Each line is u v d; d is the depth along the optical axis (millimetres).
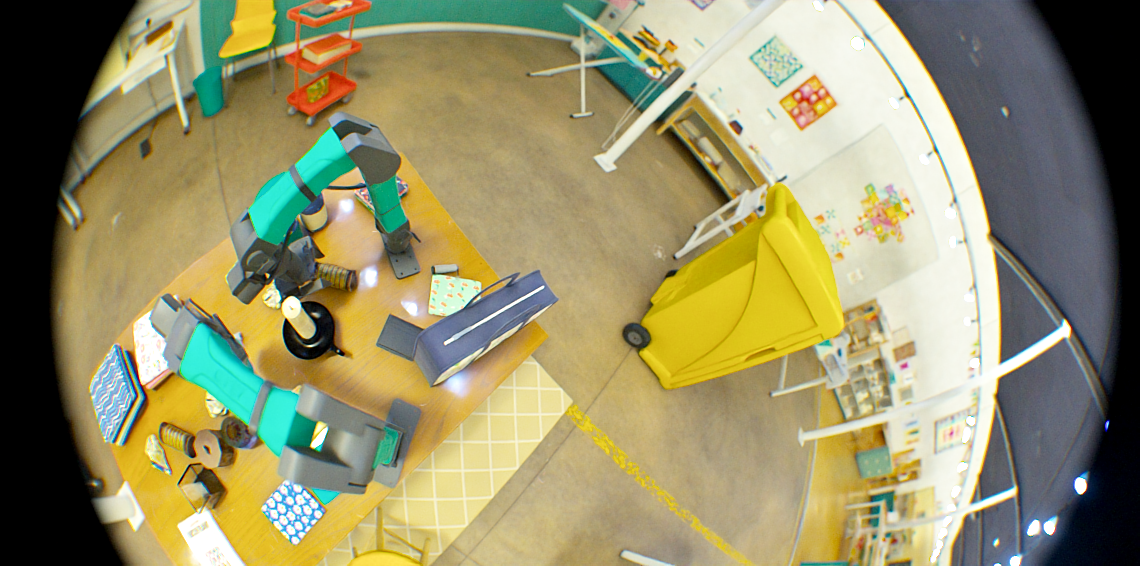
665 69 3439
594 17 3818
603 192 2621
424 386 628
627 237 2545
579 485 1466
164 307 114
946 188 2168
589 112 3170
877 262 3488
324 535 341
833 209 3621
